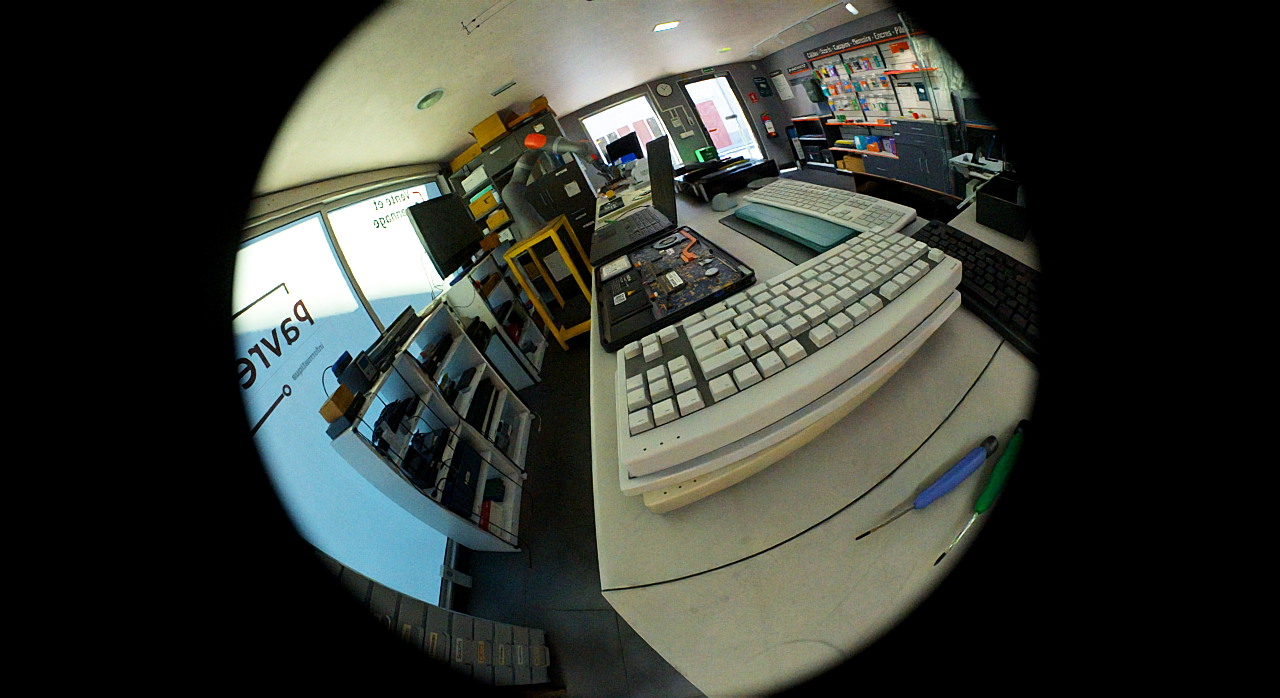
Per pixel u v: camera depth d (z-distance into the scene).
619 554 0.183
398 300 1.574
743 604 0.111
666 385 0.231
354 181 1.129
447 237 1.947
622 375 0.283
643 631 0.112
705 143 4.290
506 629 0.473
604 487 0.251
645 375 0.266
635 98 3.884
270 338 0.448
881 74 1.513
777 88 3.686
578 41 1.427
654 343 0.291
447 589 0.701
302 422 0.514
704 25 1.668
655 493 0.203
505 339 2.030
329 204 0.945
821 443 0.193
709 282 0.454
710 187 0.856
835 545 0.117
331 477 0.542
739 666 0.065
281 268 0.553
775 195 0.602
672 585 0.145
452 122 1.709
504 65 1.293
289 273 0.608
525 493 1.342
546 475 1.415
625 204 1.344
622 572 0.167
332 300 0.920
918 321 0.167
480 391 1.564
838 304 0.210
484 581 0.845
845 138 2.969
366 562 0.437
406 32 0.423
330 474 0.545
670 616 0.120
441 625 0.305
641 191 1.503
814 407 0.185
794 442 0.194
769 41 2.350
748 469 0.196
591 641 0.535
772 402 0.178
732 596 0.120
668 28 1.628
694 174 0.998
